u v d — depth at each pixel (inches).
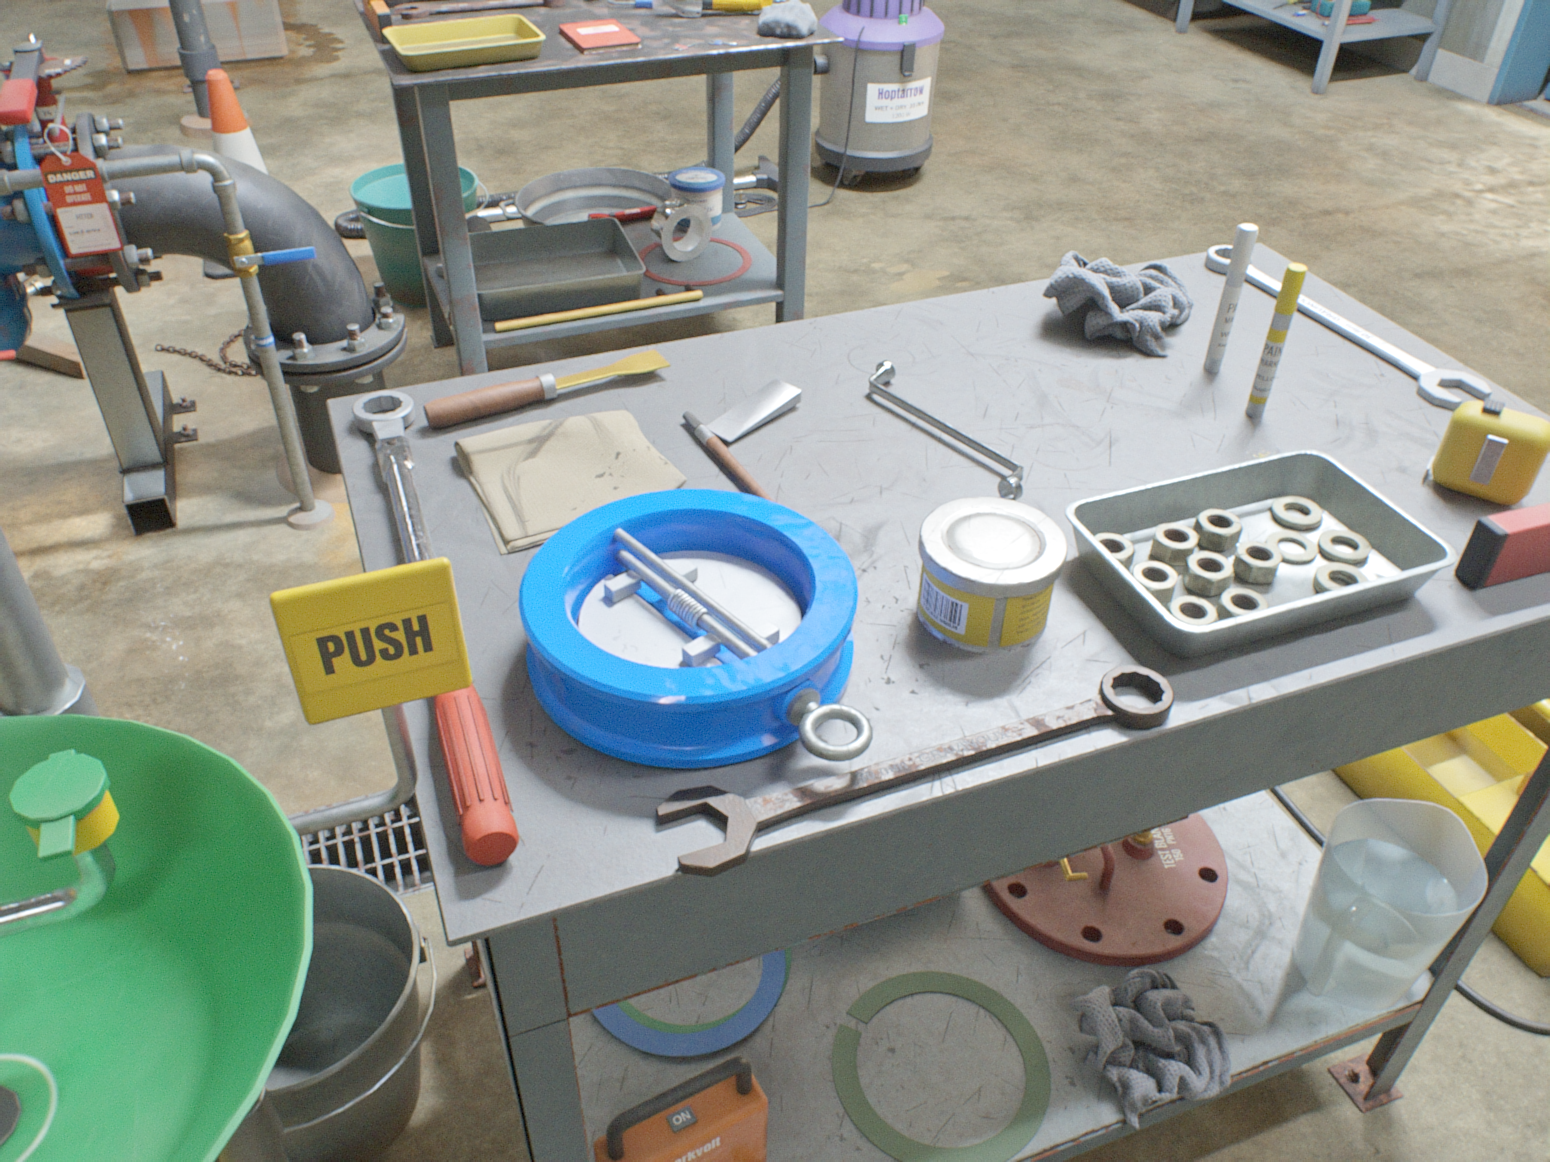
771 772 29.85
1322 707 34.72
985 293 50.15
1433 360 46.21
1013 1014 51.12
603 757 30.17
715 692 28.57
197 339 112.31
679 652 31.39
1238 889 56.25
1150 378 44.92
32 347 106.44
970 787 29.58
